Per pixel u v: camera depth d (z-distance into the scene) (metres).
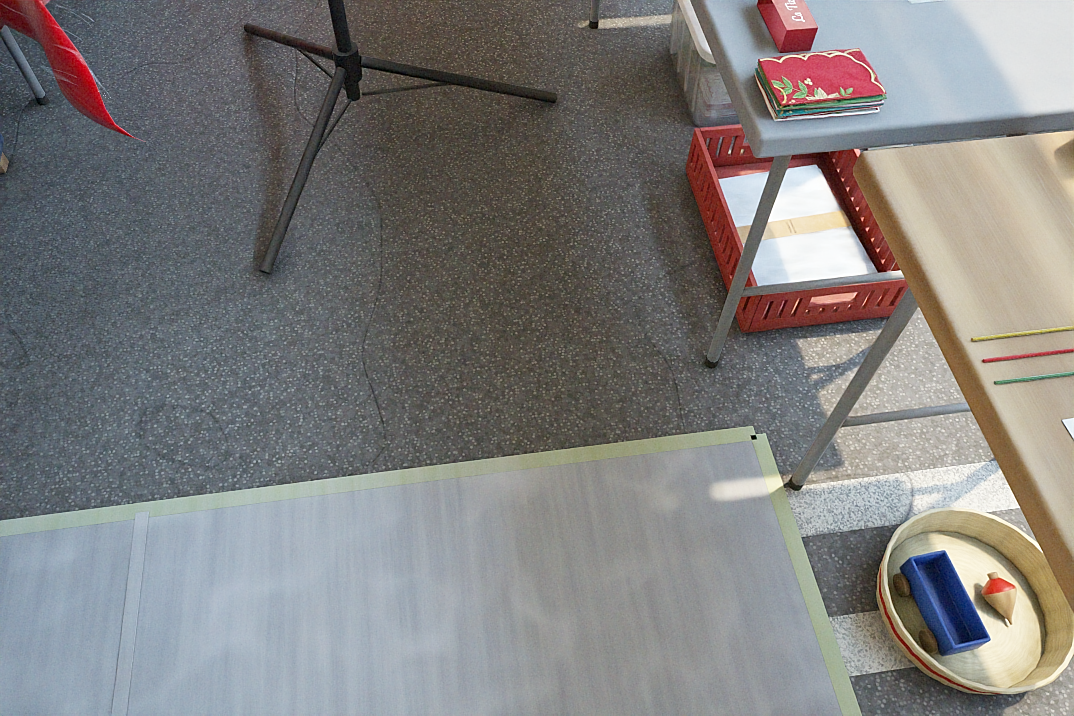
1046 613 1.527
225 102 2.240
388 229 2.010
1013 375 0.919
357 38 2.401
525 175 2.119
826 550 1.594
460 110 2.246
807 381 1.801
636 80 2.329
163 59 2.329
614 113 2.253
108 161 2.111
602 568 1.562
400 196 2.070
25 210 2.015
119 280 1.907
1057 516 0.830
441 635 1.488
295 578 1.539
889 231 1.058
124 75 2.289
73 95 1.913
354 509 1.614
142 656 1.458
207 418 1.719
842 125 1.134
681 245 2.003
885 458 1.704
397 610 1.511
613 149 2.177
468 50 2.383
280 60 2.340
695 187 2.064
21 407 1.723
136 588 1.521
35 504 1.609
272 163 2.121
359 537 1.584
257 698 1.425
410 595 1.526
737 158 2.111
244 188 2.072
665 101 2.284
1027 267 1.004
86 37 2.372
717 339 1.733
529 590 1.536
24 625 1.483
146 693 1.426
